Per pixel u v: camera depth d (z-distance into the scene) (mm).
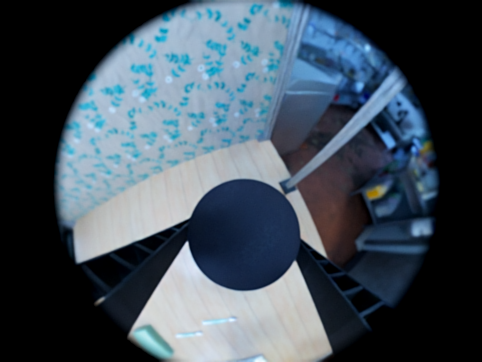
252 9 74
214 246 70
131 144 252
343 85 1879
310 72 528
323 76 543
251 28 114
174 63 138
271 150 513
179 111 256
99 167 223
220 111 318
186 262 341
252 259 67
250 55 178
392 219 838
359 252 947
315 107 718
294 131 953
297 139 1140
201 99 254
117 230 340
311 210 1198
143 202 398
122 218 362
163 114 238
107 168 252
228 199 82
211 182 446
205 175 454
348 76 1107
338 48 933
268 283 63
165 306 262
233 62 186
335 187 1315
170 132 303
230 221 76
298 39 132
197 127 338
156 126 257
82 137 118
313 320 266
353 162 1501
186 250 356
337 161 1465
